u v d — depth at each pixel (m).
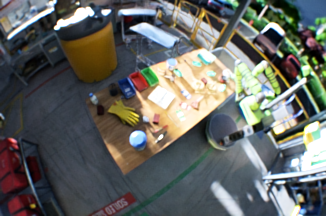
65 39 1.158
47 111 1.674
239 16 1.668
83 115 1.806
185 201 1.521
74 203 1.190
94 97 0.968
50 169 1.300
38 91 1.780
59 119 1.679
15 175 0.594
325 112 0.961
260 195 1.650
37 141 1.406
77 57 1.484
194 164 1.791
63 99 1.842
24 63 1.677
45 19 1.432
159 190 1.548
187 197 1.552
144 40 2.876
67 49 1.320
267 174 1.866
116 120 1.015
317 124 1.055
